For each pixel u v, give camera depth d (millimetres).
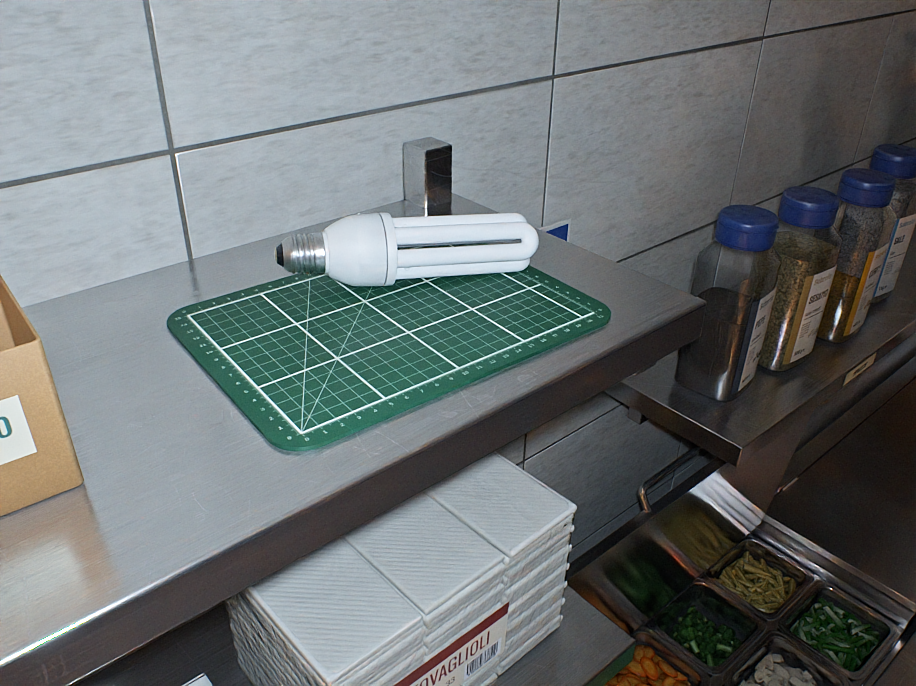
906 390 1997
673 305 514
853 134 1309
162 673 665
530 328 480
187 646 689
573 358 456
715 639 1437
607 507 1265
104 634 300
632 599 1257
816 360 1042
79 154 516
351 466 370
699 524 1294
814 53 1108
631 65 853
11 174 493
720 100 997
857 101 1267
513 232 524
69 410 405
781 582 1524
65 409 405
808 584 1489
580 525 1227
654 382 991
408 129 687
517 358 450
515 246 526
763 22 990
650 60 873
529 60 749
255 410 403
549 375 440
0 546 322
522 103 766
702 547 1385
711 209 1094
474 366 442
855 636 1416
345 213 680
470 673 614
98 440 384
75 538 327
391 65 648
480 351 456
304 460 373
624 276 550
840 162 1320
